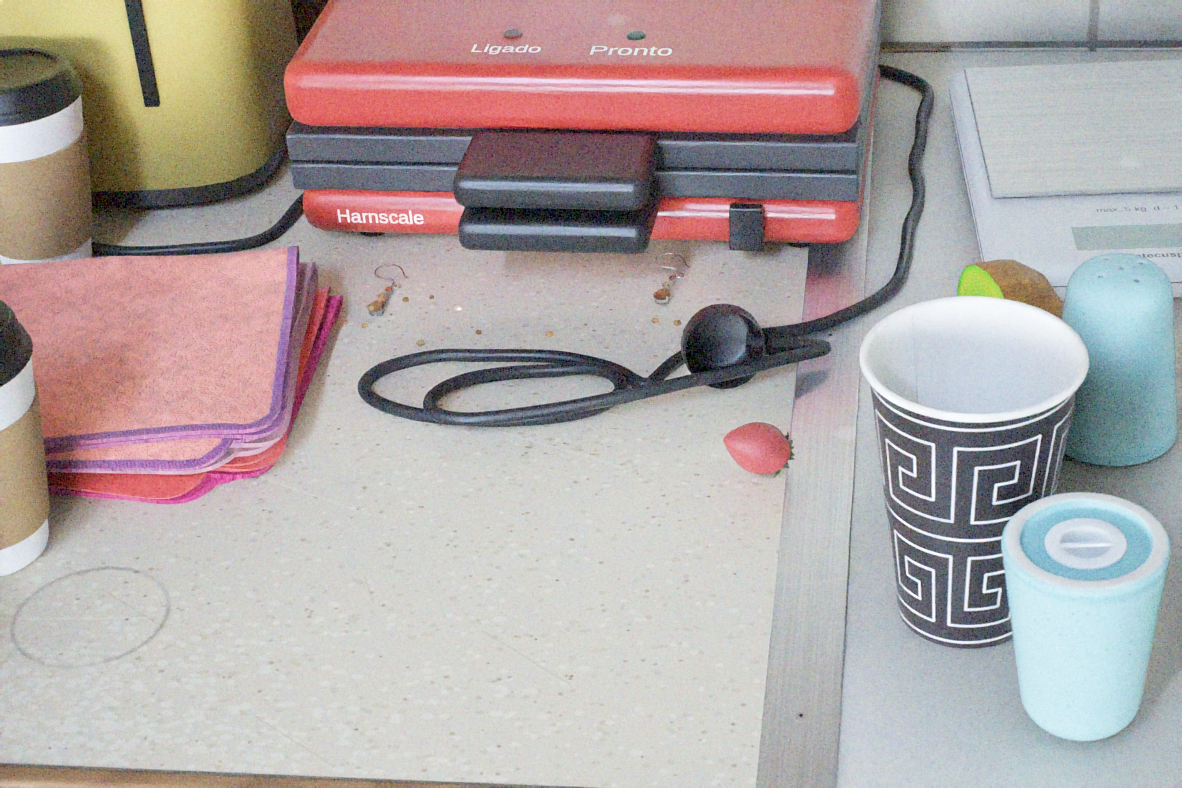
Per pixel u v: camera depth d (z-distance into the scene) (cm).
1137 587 73.5
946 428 76.8
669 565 88.7
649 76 103.4
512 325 104.7
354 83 105.8
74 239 109.6
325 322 104.1
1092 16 124.9
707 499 92.3
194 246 111.8
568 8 109.5
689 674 83.2
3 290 103.5
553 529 91.2
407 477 94.9
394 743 81.1
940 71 124.2
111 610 88.6
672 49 104.8
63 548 92.3
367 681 84.0
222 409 94.8
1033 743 78.9
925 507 79.6
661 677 83.2
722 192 105.7
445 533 91.4
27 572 91.0
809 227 106.0
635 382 99.1
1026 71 118.2
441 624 86.6
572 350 102.5
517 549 90.2
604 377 99.7
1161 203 106.5
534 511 92.3
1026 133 112.4
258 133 115.3
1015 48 126.5
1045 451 78.2
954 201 111.8
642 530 90.8
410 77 105.2
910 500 80.0
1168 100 114.4
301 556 90.8
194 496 94.3
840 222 105.7
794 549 88.9
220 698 83.7
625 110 104.1
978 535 79.6
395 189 108.5
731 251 109.1
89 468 93.2
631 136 104.2
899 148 116.9
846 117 102.7
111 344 99.7
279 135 118.2
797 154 104.0
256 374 97.0
